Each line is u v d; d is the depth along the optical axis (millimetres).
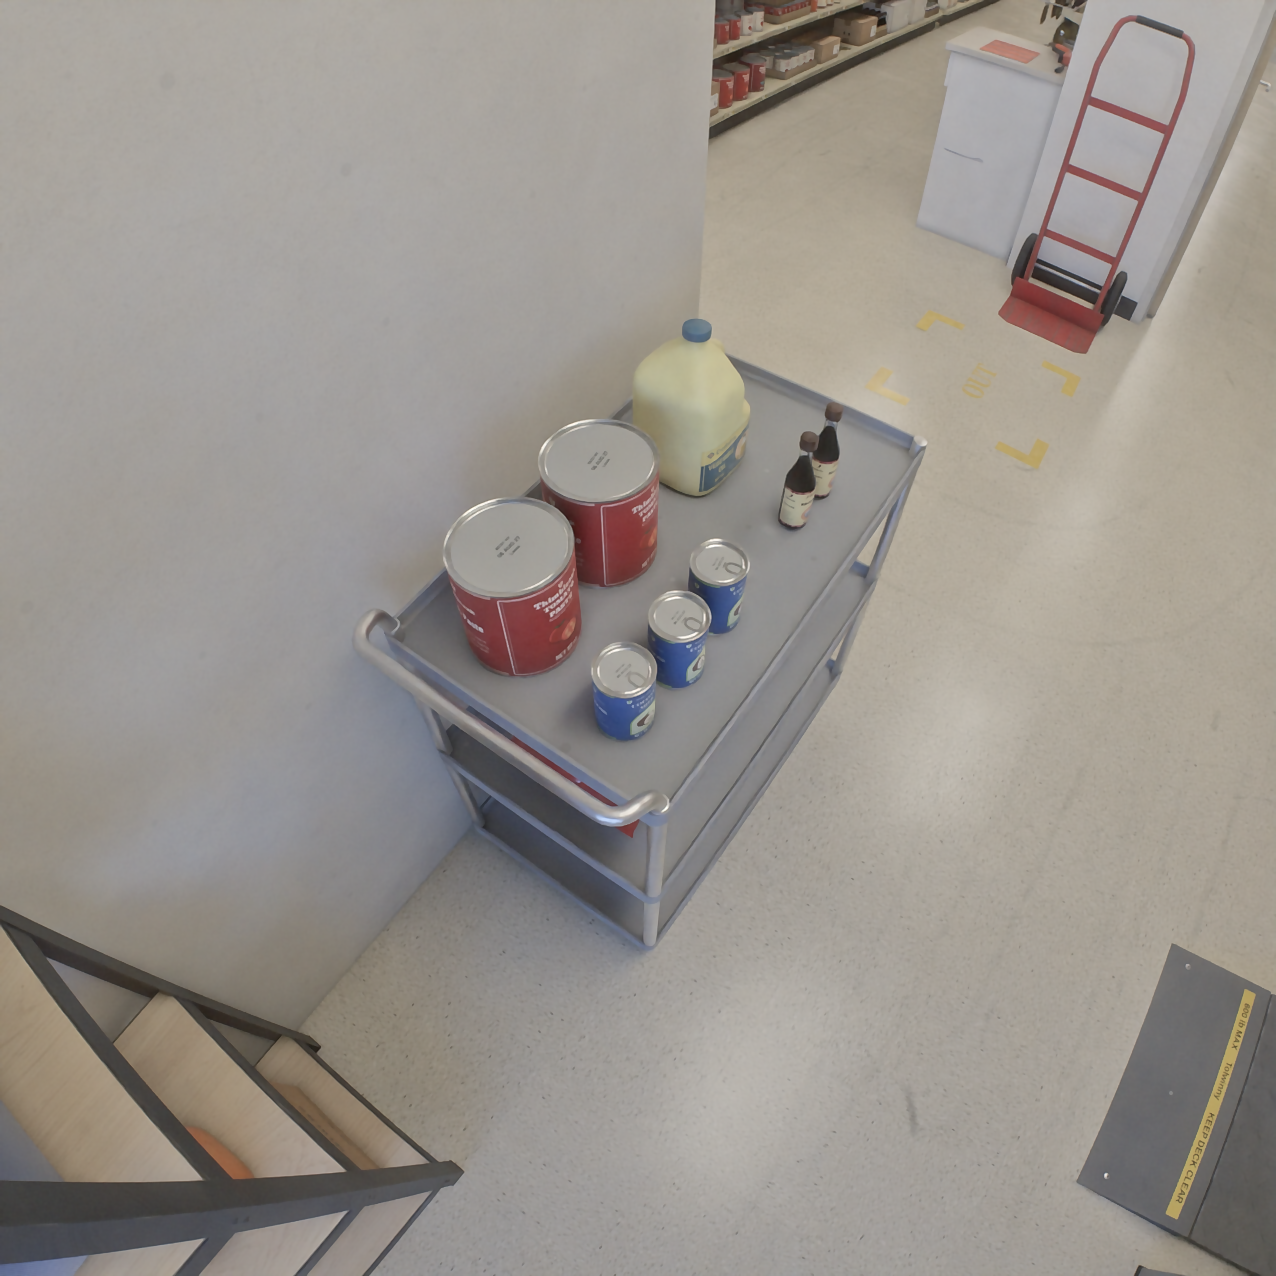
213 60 534
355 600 1090
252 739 1039
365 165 726
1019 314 2985
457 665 1076
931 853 1784
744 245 3241
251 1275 831
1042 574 2235
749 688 1052
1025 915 1691
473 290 965
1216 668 2045
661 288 1339
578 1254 1336
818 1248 1330
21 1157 541
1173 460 2527
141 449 688
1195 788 1844
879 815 1840
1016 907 1702
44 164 473
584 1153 1447
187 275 634
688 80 1070
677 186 1206
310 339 796
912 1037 1557
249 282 694
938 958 1648
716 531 1201
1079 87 2462
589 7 832
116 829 885
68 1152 582
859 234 3322
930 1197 1372
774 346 2823
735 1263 1321
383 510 1046
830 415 1107
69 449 622
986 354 2828
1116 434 2593
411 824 1572
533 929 1707
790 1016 1593
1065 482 2450
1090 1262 1264
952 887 1737
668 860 1282
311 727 1142
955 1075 1506
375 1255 1218
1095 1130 1416
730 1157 1438
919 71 4788
